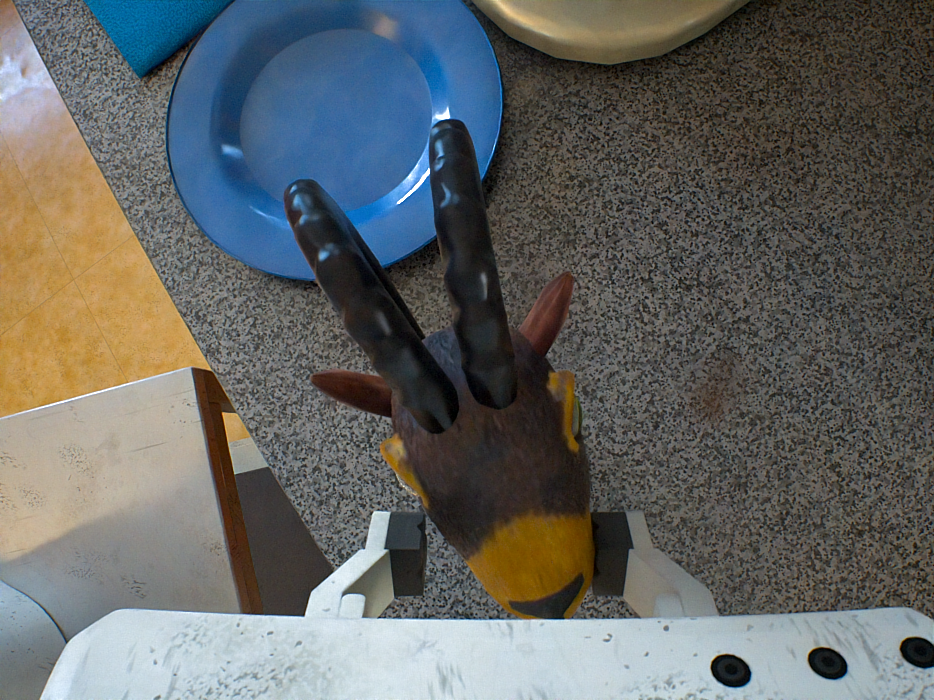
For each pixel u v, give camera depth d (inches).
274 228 16.01
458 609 15.20
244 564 19.49
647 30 15.00
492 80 15.88
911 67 15.74
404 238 15.62
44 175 55.14
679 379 15.38
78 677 5.62
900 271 15.20
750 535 14.83
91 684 5.57
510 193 16.24
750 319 15.39
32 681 17.30
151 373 52.12
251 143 16.79
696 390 15.31
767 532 14.80
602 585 7.69
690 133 16.03
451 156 6.35
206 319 16.55
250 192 16.39
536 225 16.09
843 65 15.90
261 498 37.41
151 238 16.94
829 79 15.89
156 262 16.85
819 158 15.68
